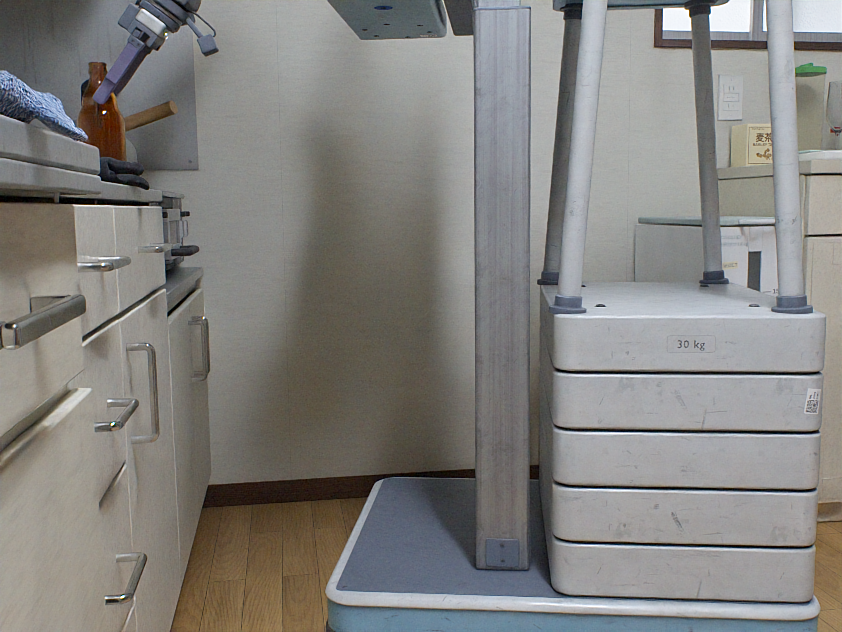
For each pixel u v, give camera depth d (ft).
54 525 2.011
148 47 4.299
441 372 7.551
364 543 4.626
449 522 4.918
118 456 3.323
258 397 7.324
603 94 7.481
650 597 3.925
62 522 2.082
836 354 6.512
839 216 6.380
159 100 6.901
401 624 4.000
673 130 7.620
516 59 3.946
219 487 7.340
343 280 7.318
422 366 7.517
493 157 4.011
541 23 7.322
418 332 7.475
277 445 7.399
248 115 7.034
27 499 1.810
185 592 5.722
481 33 3.947
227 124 7.017
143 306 4.034
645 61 7.505
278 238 7.191
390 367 7.473
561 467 3.910
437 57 7.218
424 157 7.302
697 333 3.754
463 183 7.381
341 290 7.326
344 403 7.447
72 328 2.290
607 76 7.467
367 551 4.518
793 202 3.724
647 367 3.794
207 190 7.054
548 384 4.326
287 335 7.299
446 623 3.978
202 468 6.564
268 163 7.105
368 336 7.410
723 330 3.742
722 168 7.519
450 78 7.256
